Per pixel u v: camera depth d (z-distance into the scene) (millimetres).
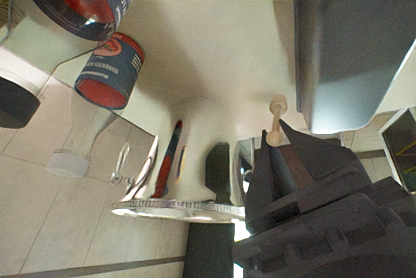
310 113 281
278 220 93
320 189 80
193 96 324
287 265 80
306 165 94
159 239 1728
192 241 1968
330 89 230
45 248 1028
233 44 251
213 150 263
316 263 77
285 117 400
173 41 251
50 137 1128
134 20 227
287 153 765
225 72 295
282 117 400
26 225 977
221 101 359
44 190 1064
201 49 260
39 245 1008
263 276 85
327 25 161
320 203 75
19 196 972
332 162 84
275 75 297
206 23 228
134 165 1619
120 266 1373
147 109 391
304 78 267
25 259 954
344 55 187
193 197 205
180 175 226
